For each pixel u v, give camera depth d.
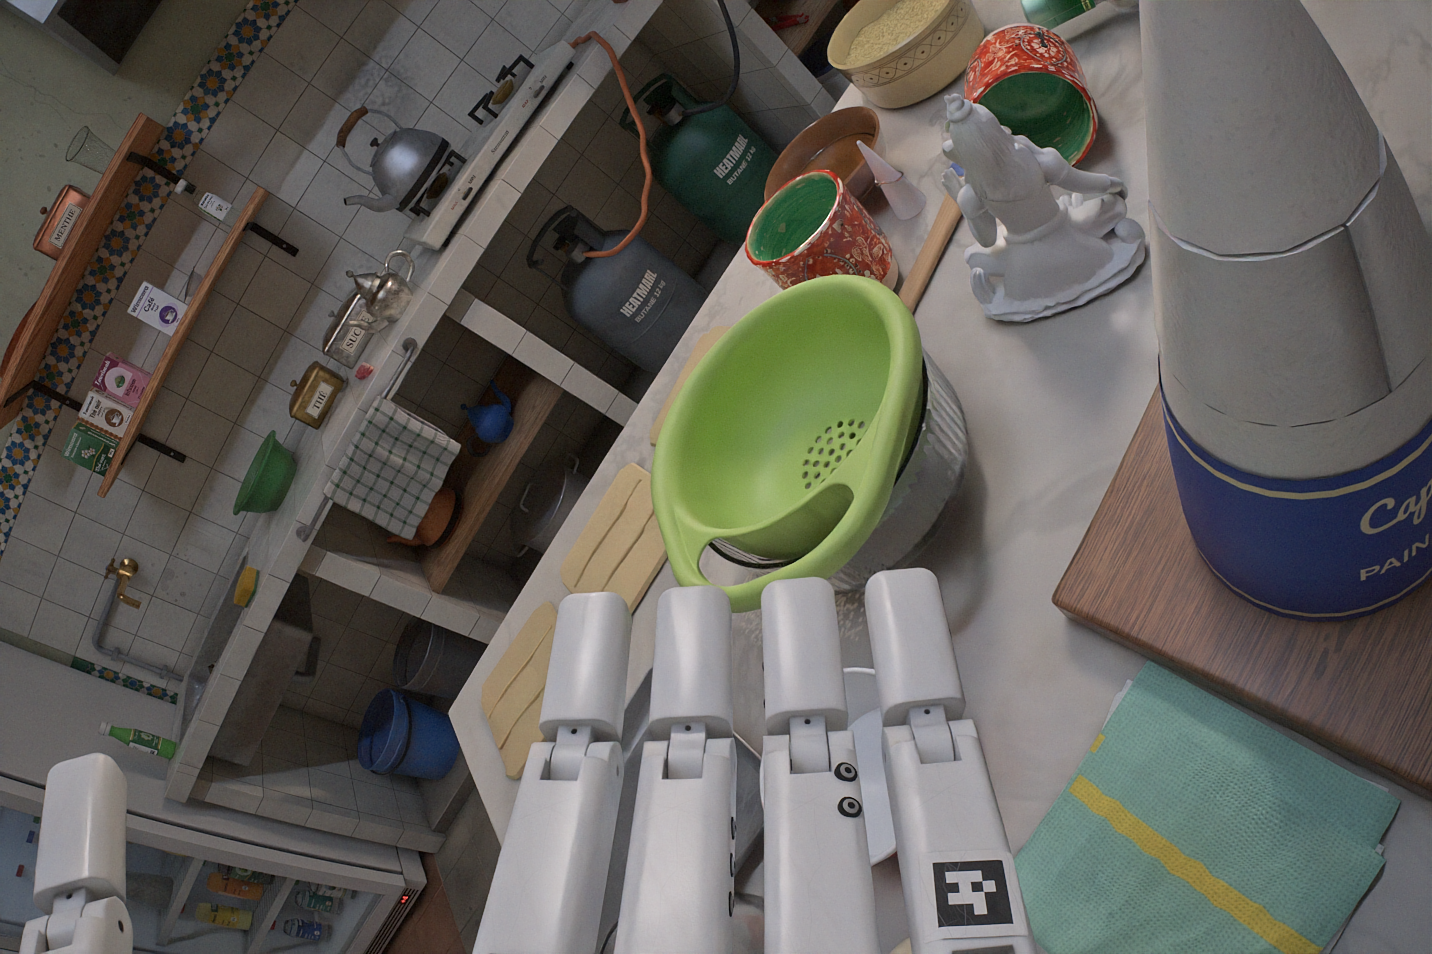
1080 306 0.386
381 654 2.316
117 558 1.799
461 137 1.894
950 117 0.321
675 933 0.086
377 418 1.511
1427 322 0.129
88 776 0.105
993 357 0.418
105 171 1.307
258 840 1.743
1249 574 0.220
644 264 1.880
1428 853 0.176
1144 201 0.378
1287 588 0.209
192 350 1.739
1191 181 0.129
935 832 0.093
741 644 0.468
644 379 2.326
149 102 1.482
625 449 0.674
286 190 1.723
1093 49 0.454
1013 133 0.462
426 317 1.550
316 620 2.167
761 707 0.433
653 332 1.959
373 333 1.789
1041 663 0.321
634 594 0.560
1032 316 0.401
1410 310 0.125
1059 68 0.371
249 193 1.679
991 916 0.080
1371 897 0.184
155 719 1.874
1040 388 0.385
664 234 2.295
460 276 1.555
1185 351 0.168
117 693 1.849
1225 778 0.234
